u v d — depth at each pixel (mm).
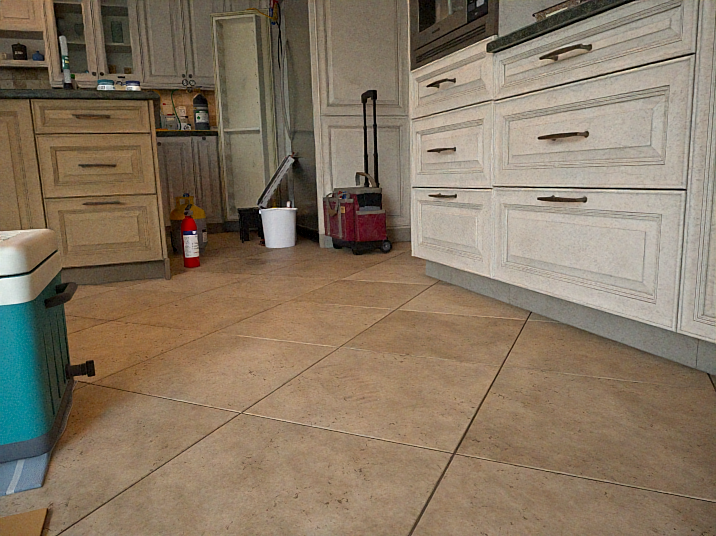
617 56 1313
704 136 1123
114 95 2442
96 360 1487
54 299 1004
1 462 913
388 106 3670
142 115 2524
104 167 2503
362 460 919
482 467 884
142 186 2574
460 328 1675
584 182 1458
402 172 3780
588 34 1398
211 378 1324
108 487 862
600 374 1263
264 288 2388
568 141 1498
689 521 730
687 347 1289
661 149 1234
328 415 1098
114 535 743
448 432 1008
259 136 4637
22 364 900
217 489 847
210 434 1032
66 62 2444
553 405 1107
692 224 1170
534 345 1489
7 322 880
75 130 2441
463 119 1997
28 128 2376
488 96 1838
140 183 2566
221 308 2043
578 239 1496
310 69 3503
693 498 783
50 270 1073
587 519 743
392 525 746
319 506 795
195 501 817
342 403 1153
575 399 1131
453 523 745
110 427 1075
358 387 1238
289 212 3724
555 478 845
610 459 894
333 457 932
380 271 2707
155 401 1196
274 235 3730
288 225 3739
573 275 1543
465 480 848
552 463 888
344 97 3554
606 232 1399
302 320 1832
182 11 4777
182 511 793
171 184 4663
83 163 2470
